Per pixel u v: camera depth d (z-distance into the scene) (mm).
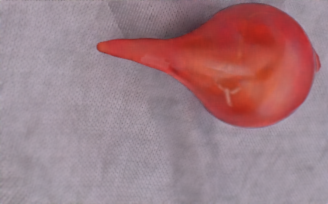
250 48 100
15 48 91
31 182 96
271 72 99
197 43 101
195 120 115
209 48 101
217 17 104
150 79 108
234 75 100
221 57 100
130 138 109
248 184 126
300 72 101
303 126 131
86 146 103
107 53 98
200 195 120
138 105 109
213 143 118
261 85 99
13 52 91
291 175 133
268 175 128
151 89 109
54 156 98
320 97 131
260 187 128
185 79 102
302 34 104
